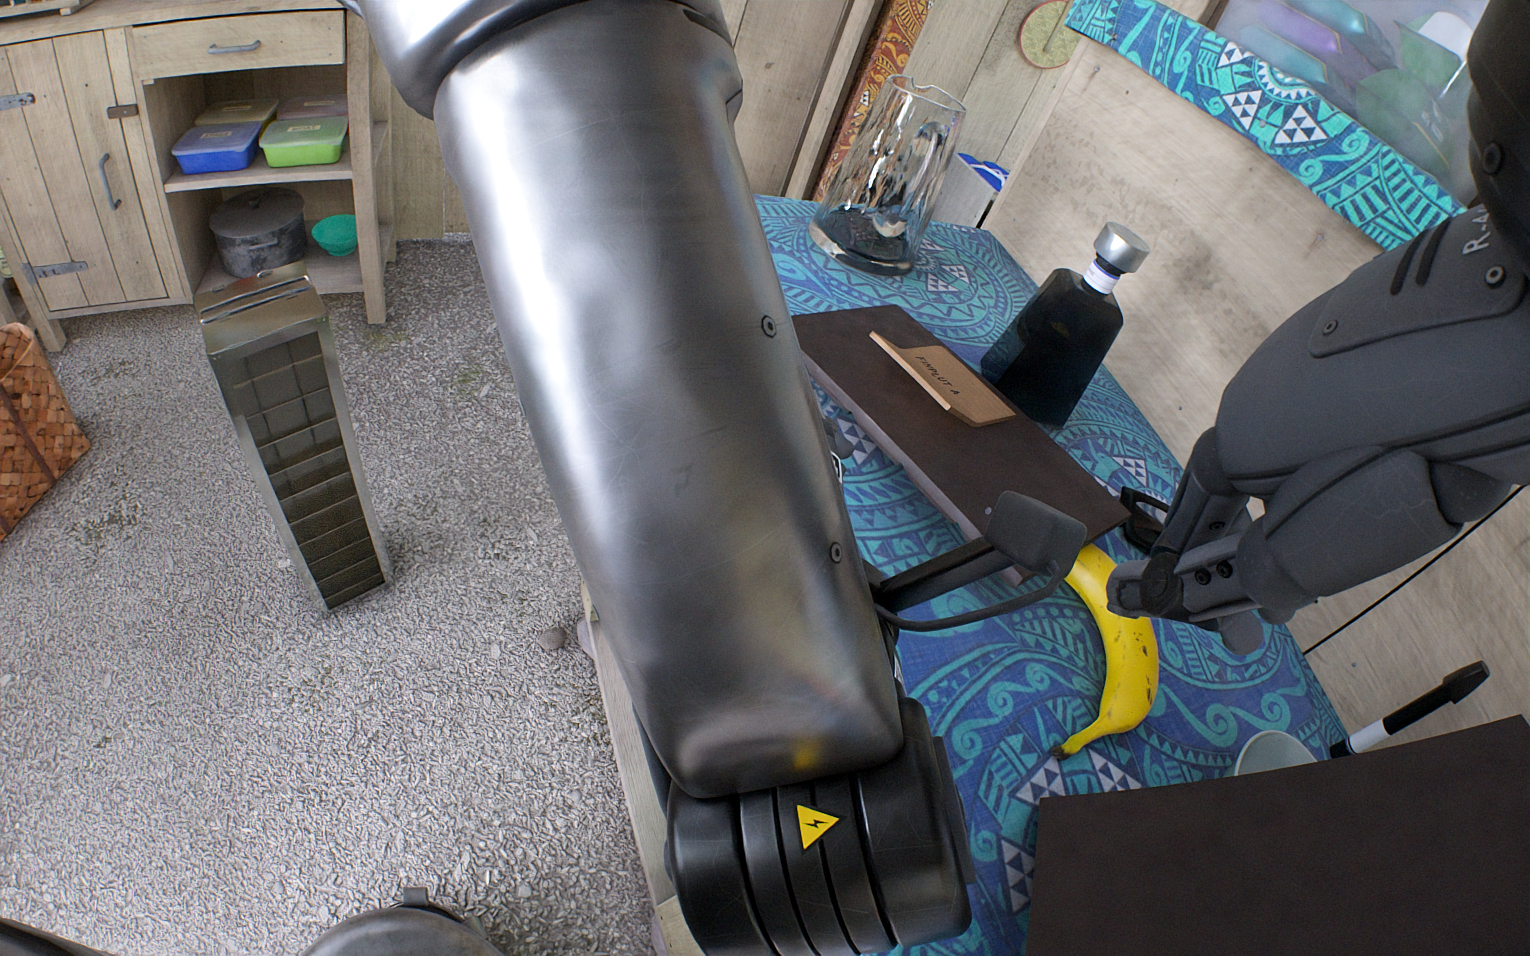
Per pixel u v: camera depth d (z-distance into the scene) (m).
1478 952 0.139
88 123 0.840
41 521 0.922
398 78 0.107
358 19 0.971
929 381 0.470
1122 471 0.564
